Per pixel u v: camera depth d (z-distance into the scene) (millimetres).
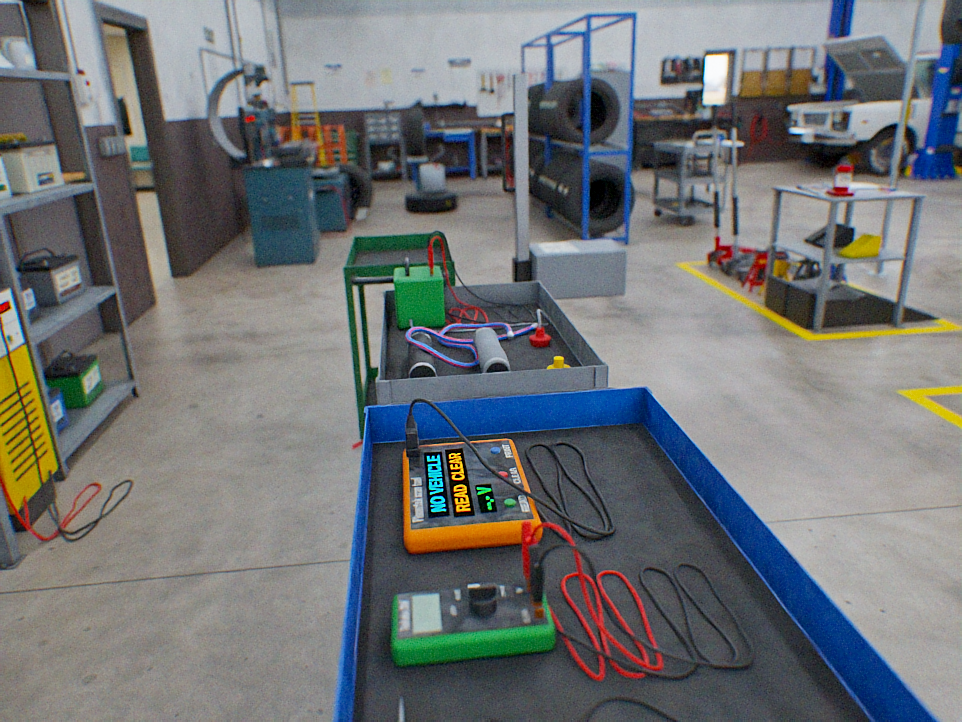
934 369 3783
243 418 3500
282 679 1895
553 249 3088
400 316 2077
